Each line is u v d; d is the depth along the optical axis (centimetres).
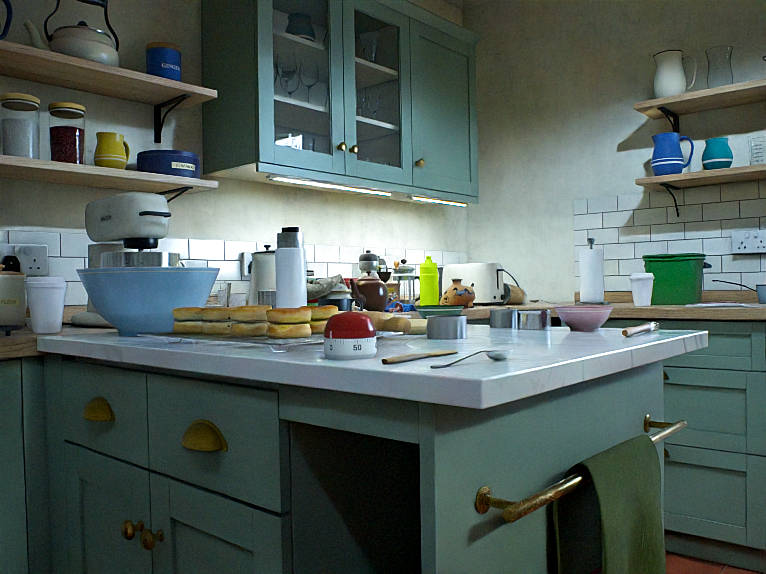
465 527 73.8
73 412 129.6
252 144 218.7
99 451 124.7
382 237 311.5
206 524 98.8
